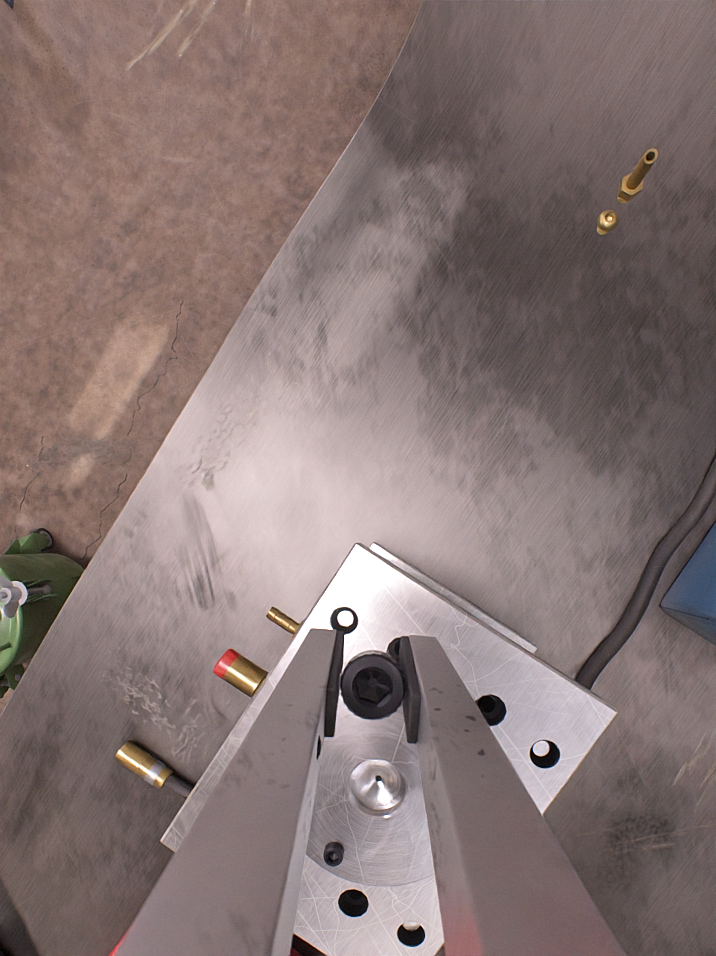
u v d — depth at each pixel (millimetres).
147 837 455
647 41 396
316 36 1246
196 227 1289
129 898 459
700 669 408
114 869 459
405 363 420
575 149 402
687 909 415
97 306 1320
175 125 1284
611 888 420
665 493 405
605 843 419
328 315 424
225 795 64
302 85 1253
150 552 445
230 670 332
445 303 415
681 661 409
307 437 429
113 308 1316
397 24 1229
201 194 1285
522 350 411
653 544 408
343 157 418
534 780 255
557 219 405
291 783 67
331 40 1243
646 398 404
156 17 1279
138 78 1288
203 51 1272
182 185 1288
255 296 429
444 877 64
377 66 1235
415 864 254
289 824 59
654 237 399
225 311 1290
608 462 408
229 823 59
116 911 461
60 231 1322
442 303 415
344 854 257
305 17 1247
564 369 409
